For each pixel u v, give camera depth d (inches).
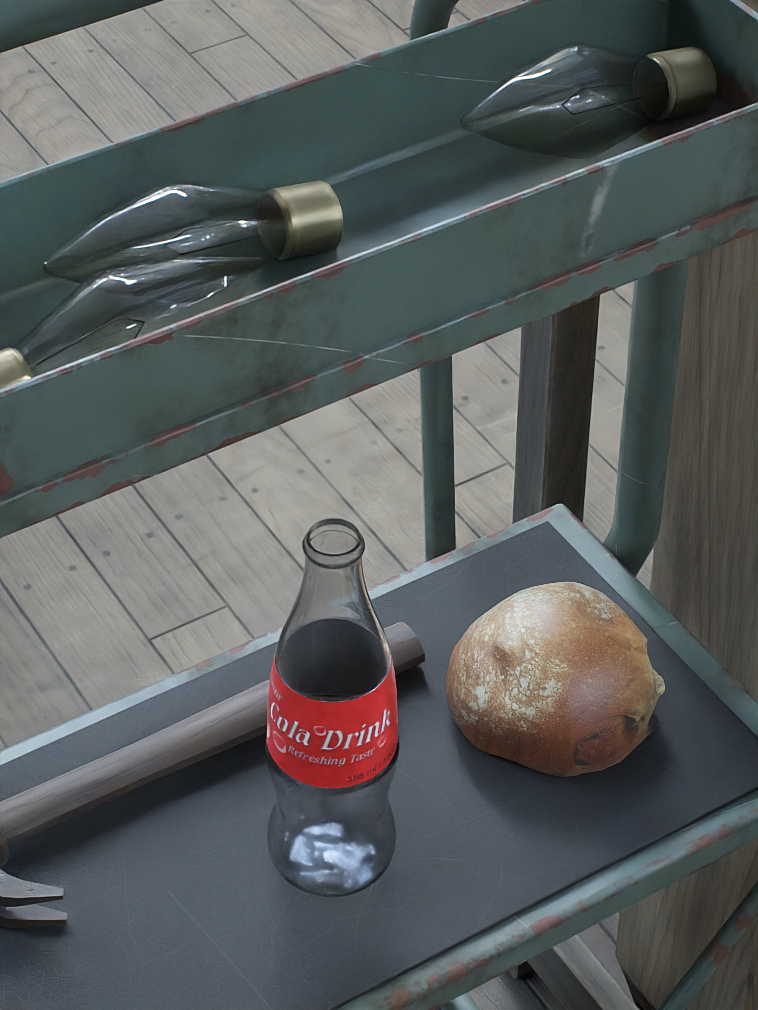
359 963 41.38
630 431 46.54
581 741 43.56
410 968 41.33
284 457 93.86
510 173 34.47
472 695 44.11
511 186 34.23
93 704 84.34
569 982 72.18
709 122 32.15
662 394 45.71
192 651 86.20
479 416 95.58
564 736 43.49
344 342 30.79
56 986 41.07
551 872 42.80
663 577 60.06
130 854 43.17
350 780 39.91
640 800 44.01
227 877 42.77
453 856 43.08
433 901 42.34
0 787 44.35
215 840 43.39
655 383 45.48
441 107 34.71
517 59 34.96
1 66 114.65
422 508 91.65
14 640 86.66
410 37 48.70
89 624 87.23
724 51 35.09
